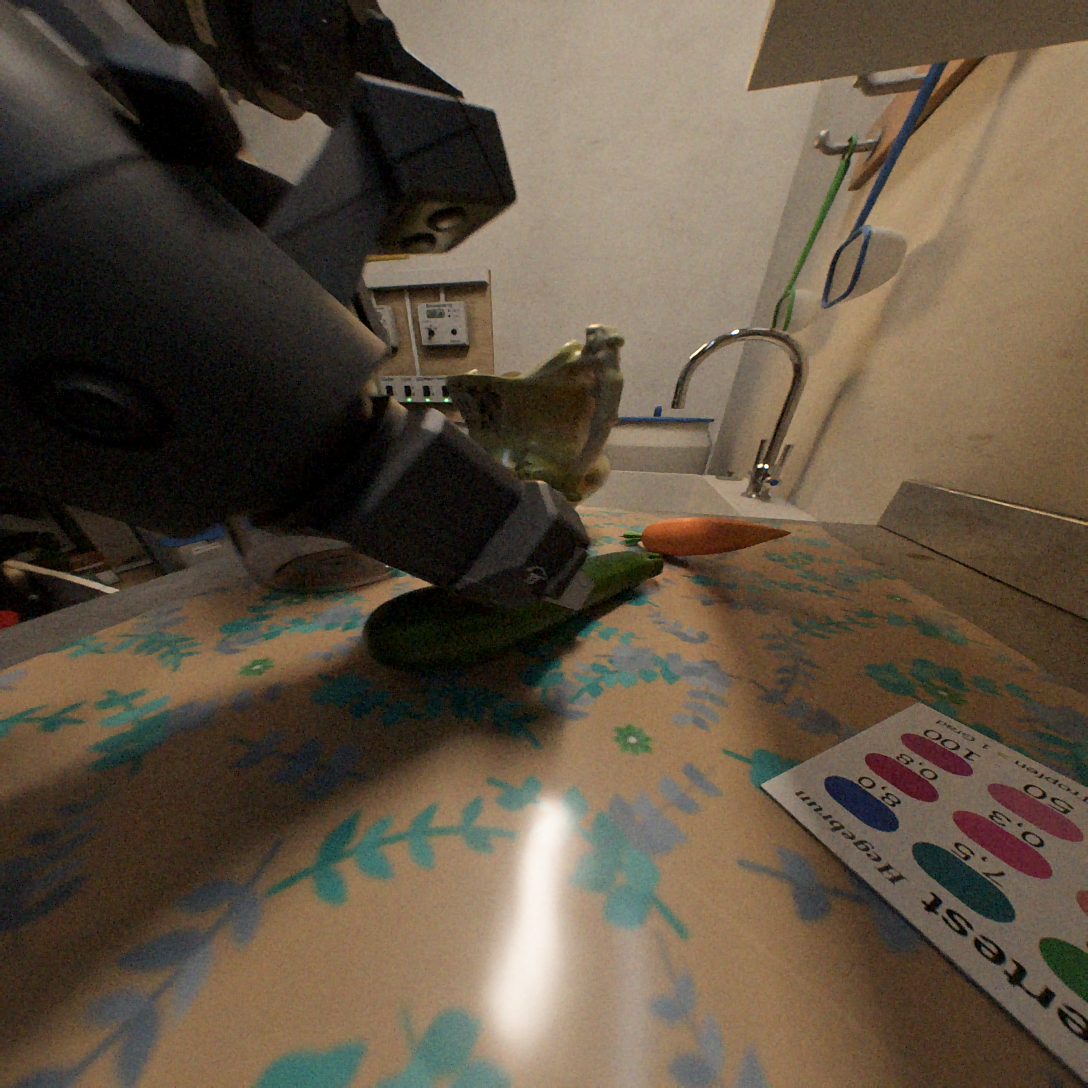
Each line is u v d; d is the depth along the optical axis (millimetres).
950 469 364
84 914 89
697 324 1303
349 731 141
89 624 209
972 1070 70
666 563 309
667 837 107
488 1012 75
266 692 160
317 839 105
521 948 84
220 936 86
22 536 388
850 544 367
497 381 255
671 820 112
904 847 104
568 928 88
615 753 134
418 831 108
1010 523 285
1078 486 258
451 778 124
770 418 905
